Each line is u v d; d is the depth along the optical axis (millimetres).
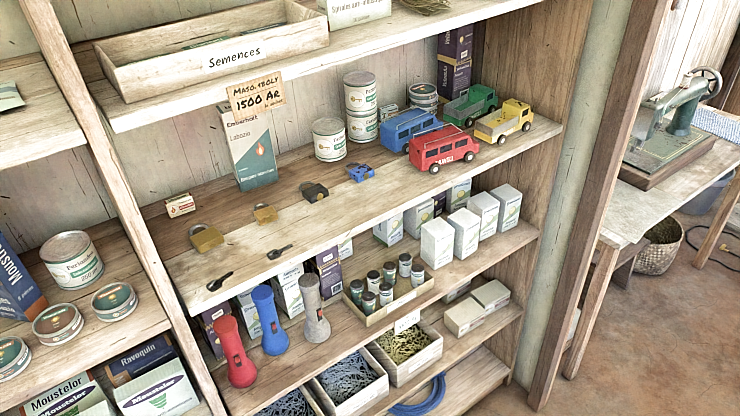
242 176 1023
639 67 1010
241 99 671
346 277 1305
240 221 968
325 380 1389
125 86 607
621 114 1078
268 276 865
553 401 1848
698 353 1981
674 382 1887
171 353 1018
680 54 2158
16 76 711
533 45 1188
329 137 1085
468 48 1240
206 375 900
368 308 1168
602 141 1143
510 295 1656
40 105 630
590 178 1211
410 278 1287
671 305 2177
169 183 1032
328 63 728
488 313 1605
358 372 1403
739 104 2549
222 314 1060
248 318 1116
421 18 834
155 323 777
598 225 1291
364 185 1044
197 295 819
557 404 1838
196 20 738
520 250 1524
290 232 935
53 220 930
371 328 1170
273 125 1113
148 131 955
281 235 929
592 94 1162
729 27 2324
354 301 1217
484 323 1586
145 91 624
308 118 1160
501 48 1273
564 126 1223
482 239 1392
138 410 945
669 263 2248
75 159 901
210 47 645
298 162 1128
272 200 1018
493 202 1342
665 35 1996
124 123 599
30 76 709
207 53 647
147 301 814
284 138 1147
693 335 2049
